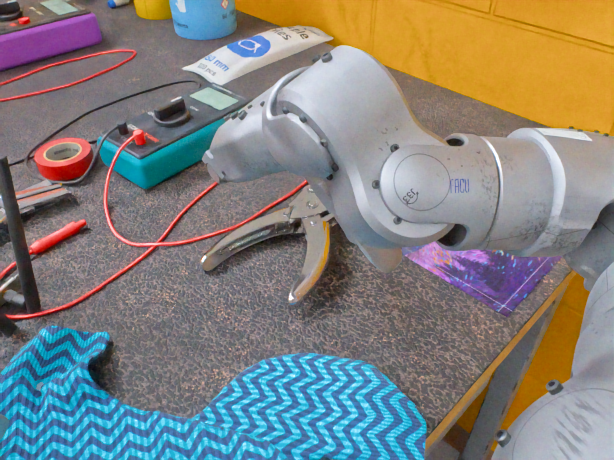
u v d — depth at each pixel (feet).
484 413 3.207
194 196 1.925
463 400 1.387
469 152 0.809
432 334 1.455
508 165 0.816
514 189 0.810
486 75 2.508
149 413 1.254
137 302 1.545
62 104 2.449
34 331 1.467
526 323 1.536
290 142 0.822
